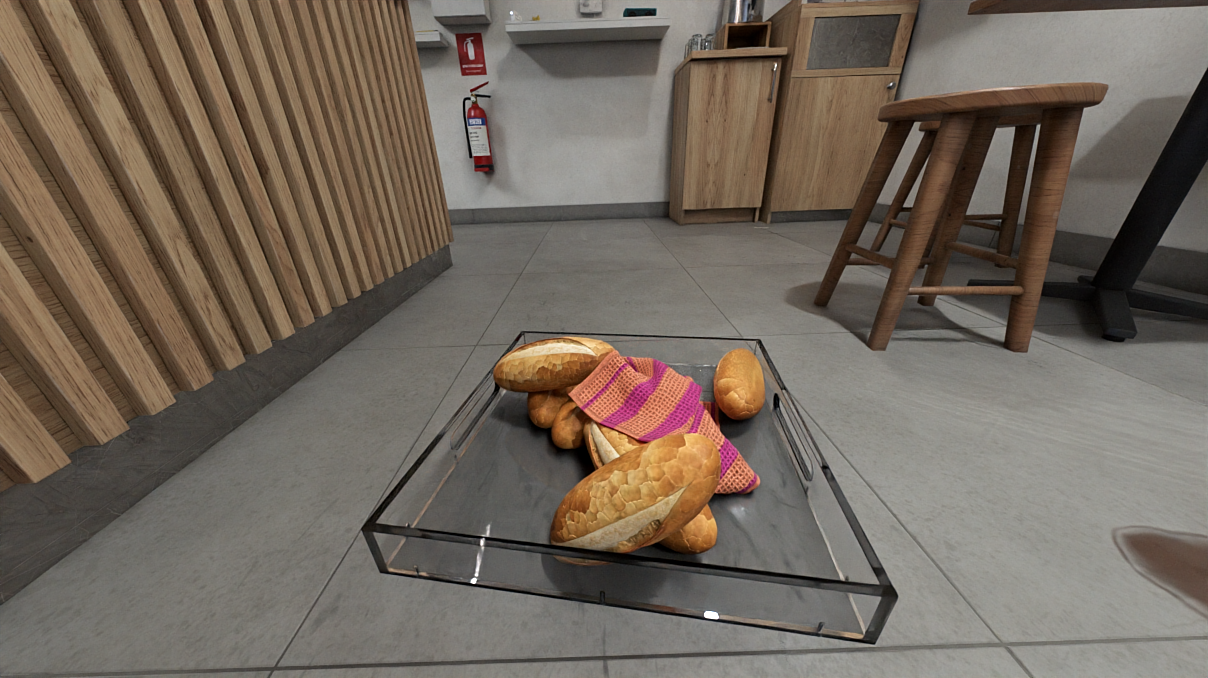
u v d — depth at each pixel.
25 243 0.380
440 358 0.802
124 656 0.322
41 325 0.378
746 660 0.305
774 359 0.750
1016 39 1.395
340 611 0.349
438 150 2.410
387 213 1.019
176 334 0.499
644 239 1.905
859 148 2.028
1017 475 0.466
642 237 1.956
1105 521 0.406
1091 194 1.200
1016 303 0.726
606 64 2.228
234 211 0.585
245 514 0.452
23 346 0.368
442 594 0.360
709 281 1.230
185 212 0.525
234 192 0.586
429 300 1.151
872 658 0.303
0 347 0.365
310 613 0.349
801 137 2.002
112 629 0.342
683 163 2.127
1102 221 1.176
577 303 1.082
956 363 0.712
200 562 0.398
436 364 0.778
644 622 0.332
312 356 0.771
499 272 1.421
